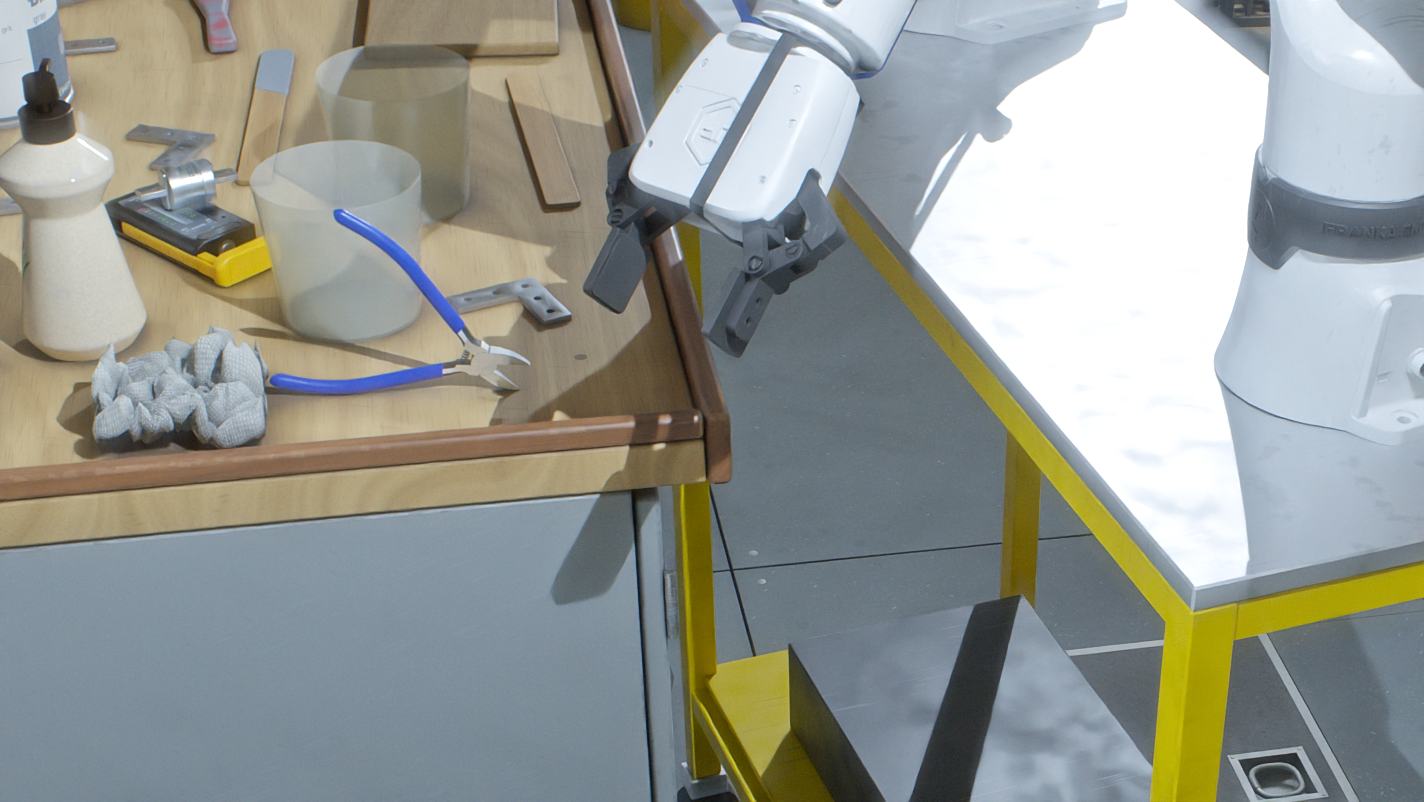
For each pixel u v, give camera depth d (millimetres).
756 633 2897
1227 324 1516
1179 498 1394
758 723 2401
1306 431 1467
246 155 1722
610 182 1356
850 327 3519
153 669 1444
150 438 1401
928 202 1677
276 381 1459
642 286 1617
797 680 2338
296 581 1439
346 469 1409
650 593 1523
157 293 1559
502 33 1914
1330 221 1408
